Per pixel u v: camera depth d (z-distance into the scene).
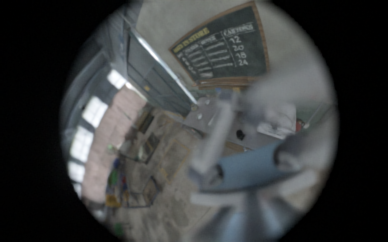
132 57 1.204
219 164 0.398
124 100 4.060
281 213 0.075
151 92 2.856
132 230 1.105
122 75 3.500
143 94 4.162
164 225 1.114
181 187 1.669
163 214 1.347
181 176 1.847
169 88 1.729
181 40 0.653
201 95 1.514
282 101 0.103
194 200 0.277
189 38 0.603
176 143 2.552
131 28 0.538
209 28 0.439
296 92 0.069
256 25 0.255
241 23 0.296
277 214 0.092
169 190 1.748
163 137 3.087
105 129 3.325
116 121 3.891
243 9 0.194
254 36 0.338
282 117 0.494
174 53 0.874
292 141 0.162
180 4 0.269
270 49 0.357
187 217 1.136
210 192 0.320
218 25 0.386
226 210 0.180
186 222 1.058
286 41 0.221
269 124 0.205
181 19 0.419
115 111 3.719
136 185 2.468
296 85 0.063
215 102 1.294
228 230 0.235
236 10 0.220
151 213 1.461
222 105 0.322
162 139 3.057
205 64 0.865
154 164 2.569
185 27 0.500
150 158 2.865
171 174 2.015
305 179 0.103
